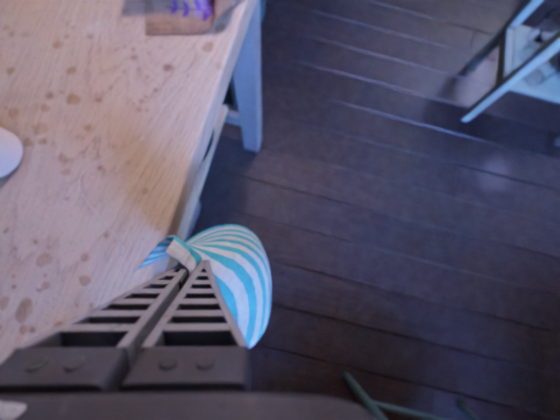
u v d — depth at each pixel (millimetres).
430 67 1369
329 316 1083
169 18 376
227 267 184
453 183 1243
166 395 61
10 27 357
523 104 1363
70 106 340
